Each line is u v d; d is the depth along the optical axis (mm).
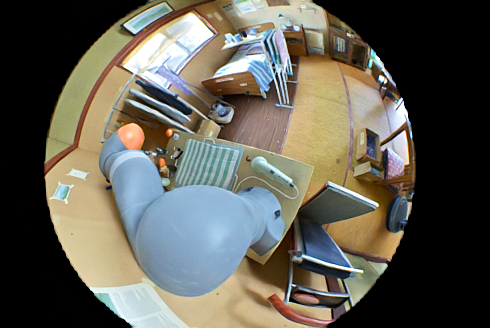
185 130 1066
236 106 1654
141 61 610
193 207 109
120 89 604
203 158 654
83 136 411
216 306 148
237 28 1136
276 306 100
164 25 407
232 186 533
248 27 1024
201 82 1361
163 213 99
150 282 145
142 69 693
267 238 273
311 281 258
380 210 358
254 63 1020
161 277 63
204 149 663
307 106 1080
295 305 135
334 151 863
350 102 717
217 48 1254
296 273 339
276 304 106
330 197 346
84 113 328
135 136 282
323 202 414
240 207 150
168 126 1336
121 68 458
